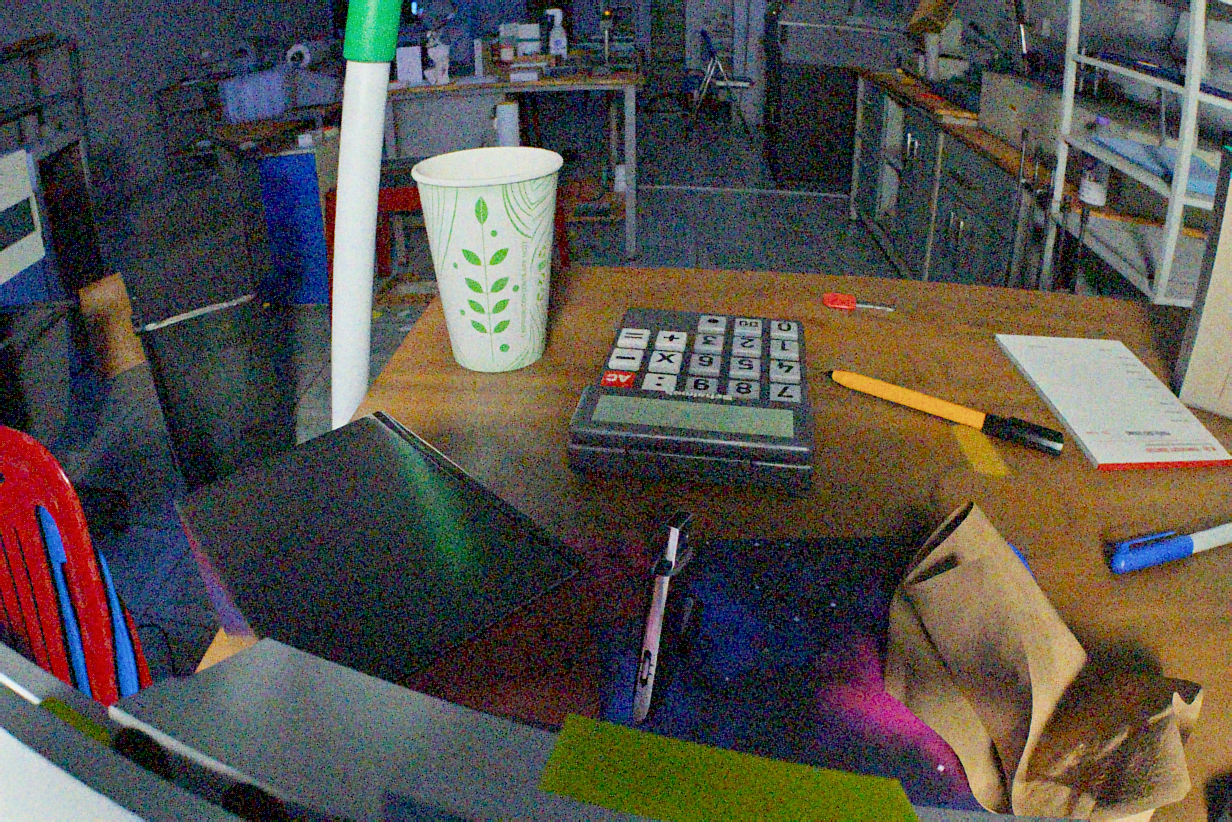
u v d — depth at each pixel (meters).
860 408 0.398
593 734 0.058
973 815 0.075
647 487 0.343
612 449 0.340
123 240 4.027
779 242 3.462
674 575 0.210
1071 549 0.294
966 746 0.198
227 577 0.178
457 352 0.441
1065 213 1.139
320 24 8.068
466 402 0.409
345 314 0.394
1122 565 0.270
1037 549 0.296
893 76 3.113
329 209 2.481
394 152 3.016
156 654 1.384
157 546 1.680
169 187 5.186
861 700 0.236
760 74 5.859
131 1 4.652
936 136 2.433
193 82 5.364
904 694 0.222
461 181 0.371
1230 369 0.370
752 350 0.411
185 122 5.756
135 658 0.700
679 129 5.885
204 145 5.621
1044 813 0.175
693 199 4.077
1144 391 0.402
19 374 1.607
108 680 0.674
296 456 0.225
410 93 2.895
